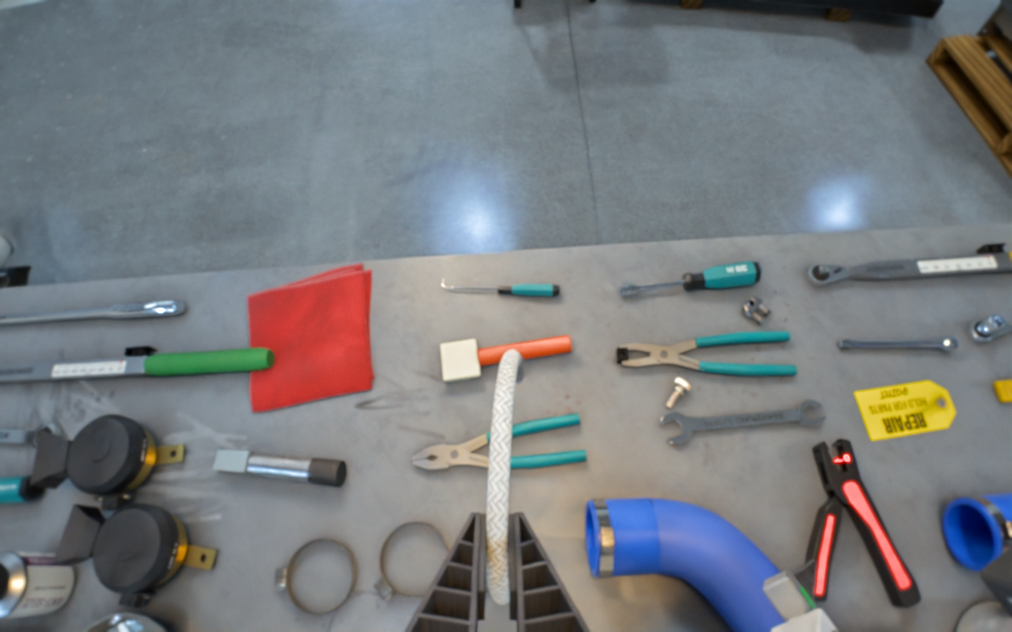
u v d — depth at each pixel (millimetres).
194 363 659
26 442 644
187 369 661
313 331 694
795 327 670
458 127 2031
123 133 2126
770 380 643
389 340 690
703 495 593
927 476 586
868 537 550
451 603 140
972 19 2186
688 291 698
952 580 539
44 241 1918
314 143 2036
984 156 1871
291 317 703
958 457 592
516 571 146
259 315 707
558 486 605
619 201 1854
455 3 2342
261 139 2061
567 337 658
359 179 1950
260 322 703
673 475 604
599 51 2169
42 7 2564
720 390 641
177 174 2012
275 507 609
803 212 1802
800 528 572
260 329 699
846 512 576
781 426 620
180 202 1954
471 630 127
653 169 1904
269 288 731
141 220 1930
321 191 1937
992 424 605
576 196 1871
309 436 643
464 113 2059
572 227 1819
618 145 1957
